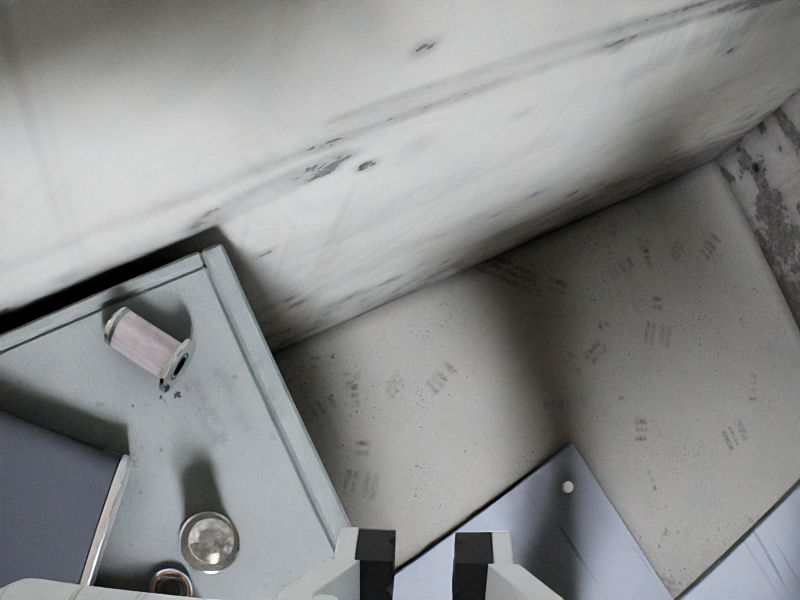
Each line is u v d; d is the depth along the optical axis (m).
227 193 0.709
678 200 1.660
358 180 0.830
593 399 1.529
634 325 1.578
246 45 0.503
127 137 0.539
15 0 0.362
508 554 0.235
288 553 0.686
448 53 0.644
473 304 1.535
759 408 1.583
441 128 0.797
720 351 1.597
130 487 0.677
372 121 0.706
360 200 0.892
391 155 0.806
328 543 0.693
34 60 0.413
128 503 0.674
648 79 0.943
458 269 1.515
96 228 0.648
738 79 1.134
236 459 0.697
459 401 1.488
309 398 1.448
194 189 0.669
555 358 1.536
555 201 1.349
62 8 0.386
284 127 0.639
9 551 0.609
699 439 1.546
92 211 0.616
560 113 0.918
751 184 1.628
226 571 0.674
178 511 0.679
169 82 0.501
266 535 0.686
